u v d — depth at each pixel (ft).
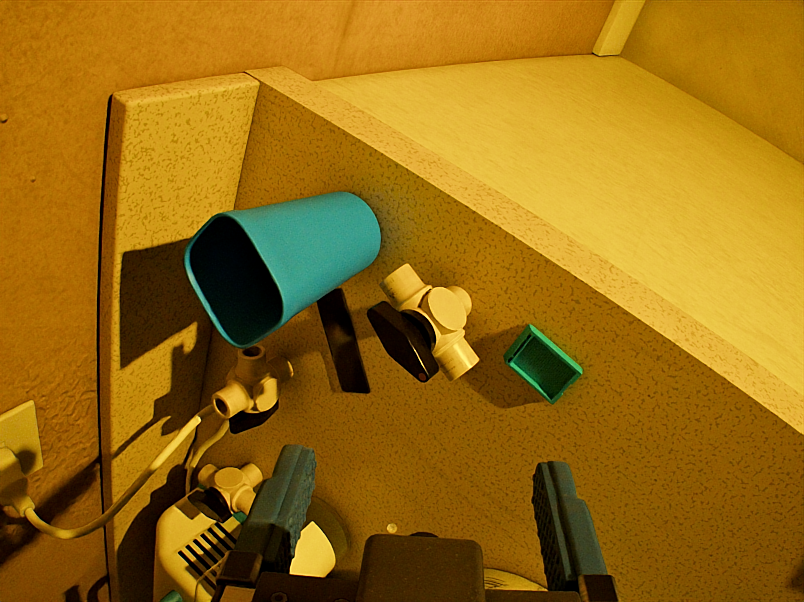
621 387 1.036
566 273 1.022
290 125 1.247
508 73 2.162
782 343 1.211
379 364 1.345
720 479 0.983
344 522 1.638
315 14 1.344
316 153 1.234
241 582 0.479
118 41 0.976
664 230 1.461
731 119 3.286
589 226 1.319
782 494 0.923
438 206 1.118
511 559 1.333
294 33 1.329
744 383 0.931
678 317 1.026
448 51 1.945
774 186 2.351
